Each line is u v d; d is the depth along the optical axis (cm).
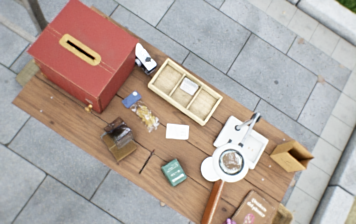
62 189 215.0
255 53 258.1
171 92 154.5
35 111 147.1
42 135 220.2
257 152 158.0
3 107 220.1
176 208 147.7
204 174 152.5
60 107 149.2
